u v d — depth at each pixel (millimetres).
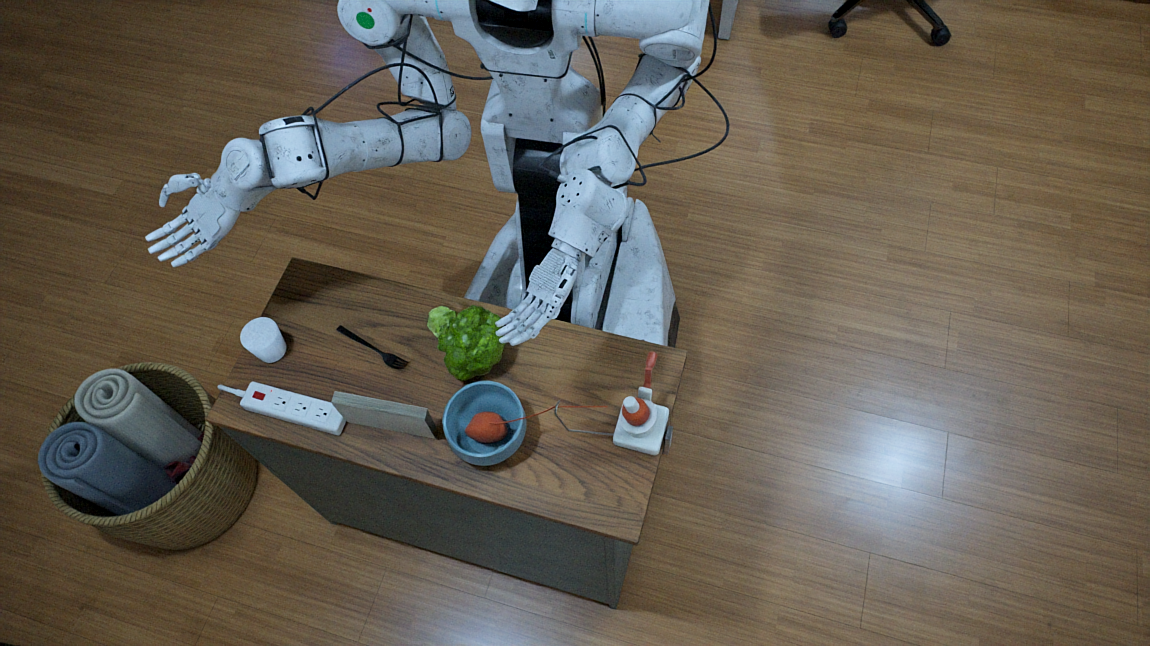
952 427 2300
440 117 1443
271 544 2255
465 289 2602
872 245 2592
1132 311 2434
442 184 2803
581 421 1560
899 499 2214
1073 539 2140
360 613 2156
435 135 1450
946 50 2957
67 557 2271
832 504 2218
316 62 3110
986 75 2891
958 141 2763
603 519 1470
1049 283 2493
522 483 1510
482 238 2690
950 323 2450
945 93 2864
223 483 2119
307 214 2777
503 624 2122
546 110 1429
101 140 2987
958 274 2526
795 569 2145
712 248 2621
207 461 2032
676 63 1409
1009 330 2428
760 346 2450
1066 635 2034
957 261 2547
